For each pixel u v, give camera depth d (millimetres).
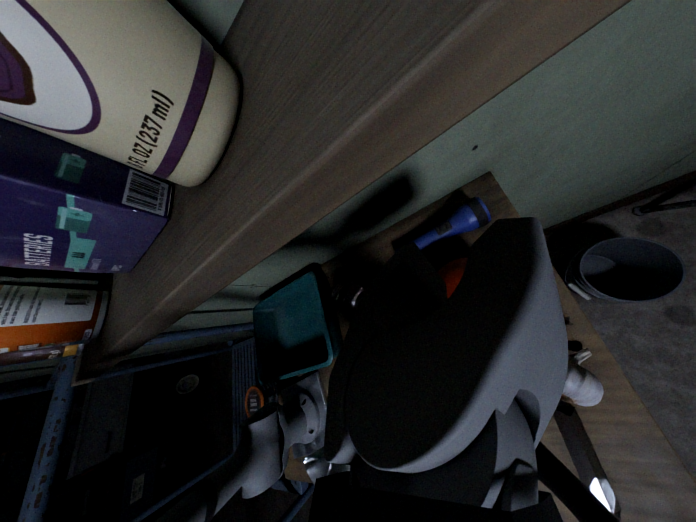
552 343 66
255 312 518
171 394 2184
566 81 202
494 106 206
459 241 320
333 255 459
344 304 428
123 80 51
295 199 52
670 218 745
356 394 69
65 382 323
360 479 62
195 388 2376
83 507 1943
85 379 240
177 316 115
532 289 53
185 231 89
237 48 93
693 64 228
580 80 205
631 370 735
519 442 59
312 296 483
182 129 63
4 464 2456
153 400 2131
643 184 632
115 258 128
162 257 105
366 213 329
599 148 345
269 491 1631
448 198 342
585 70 196
